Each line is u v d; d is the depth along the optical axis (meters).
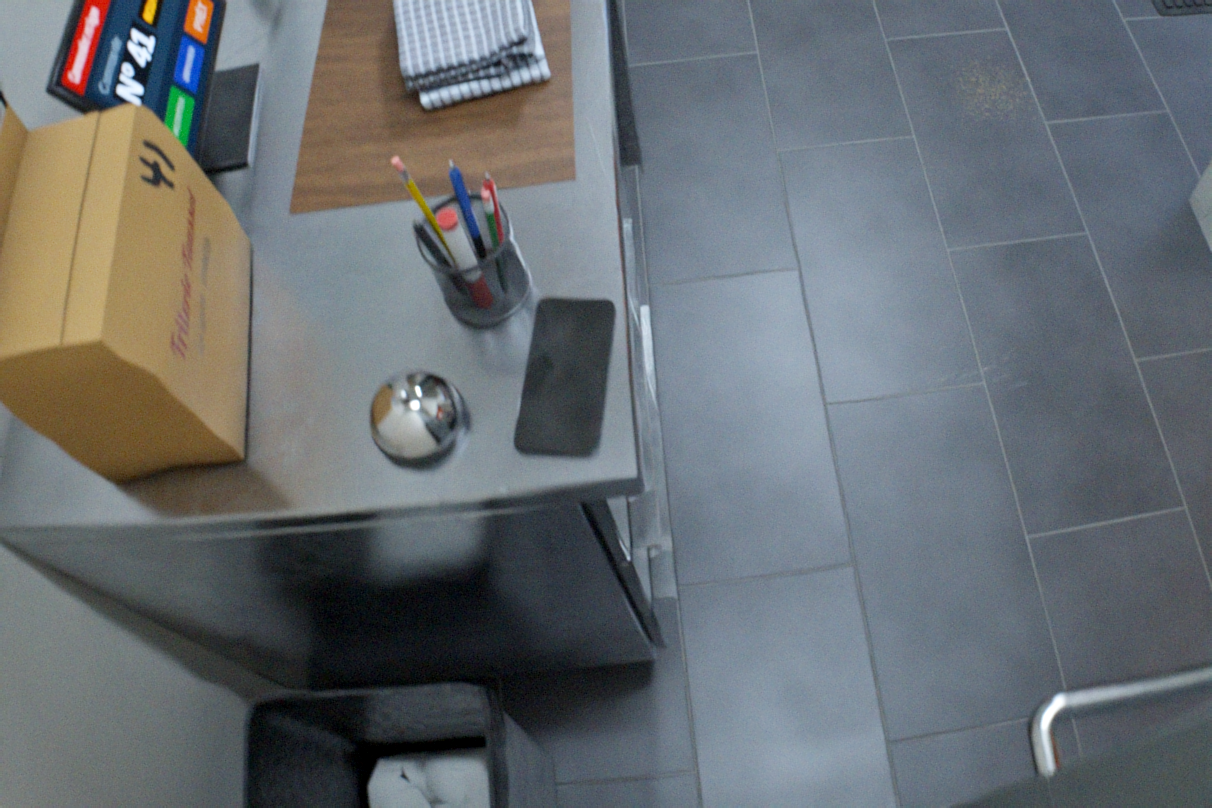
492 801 1.023
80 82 0.840
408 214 0.986
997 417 1.824
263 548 0.871
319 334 0.908
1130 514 1.713
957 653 1.585
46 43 0.994
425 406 0.818
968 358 1.893
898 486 1.751
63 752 0.823
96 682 0.920
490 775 1.039
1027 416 1.824
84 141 0.753
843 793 1.462
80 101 0.833
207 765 1.110
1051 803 0.385
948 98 2.264
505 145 1.033
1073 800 0.356
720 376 1.876
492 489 0.825
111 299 0.676
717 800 1.457
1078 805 0.351
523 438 0.842
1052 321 1.937
